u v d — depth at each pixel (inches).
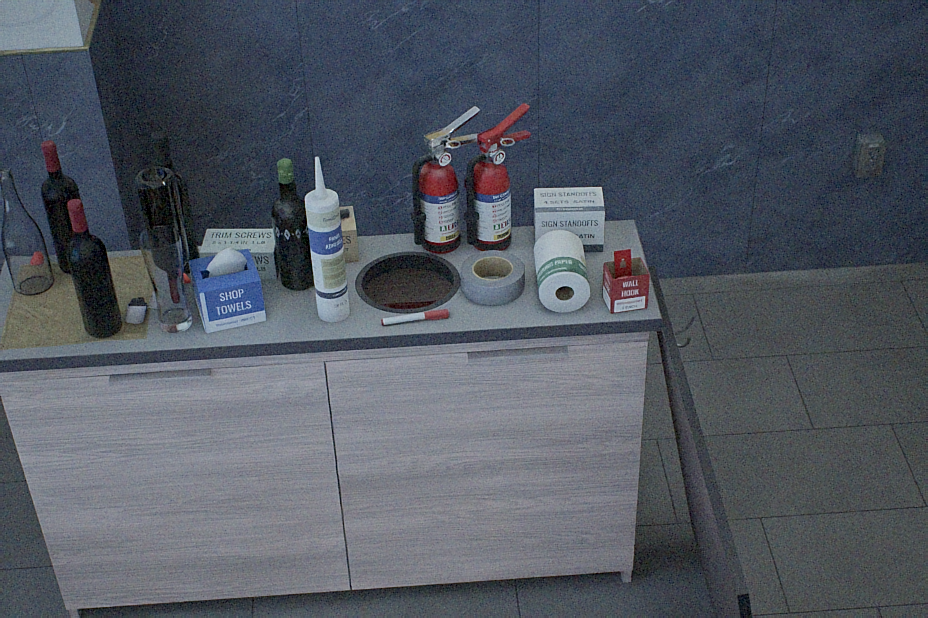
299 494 127.63
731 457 151.63
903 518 144.41
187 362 117.39
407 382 120.29
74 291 121.46
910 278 174.02
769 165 166.03
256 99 156.31
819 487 147.98
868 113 162.53
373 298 130.29
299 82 155.36
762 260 174.57
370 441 124.20
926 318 168.19
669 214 169.41
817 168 166.73
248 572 133.52
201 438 122.70
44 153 116.55
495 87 157.31
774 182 167.56
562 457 126.92
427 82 156.38
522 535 132.83
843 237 173.20
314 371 118.88
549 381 121.26
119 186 146.75
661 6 152.55
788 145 164.50
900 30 156.21
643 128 161.81
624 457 127.42
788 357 163.57
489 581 139.61
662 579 139.22
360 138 160.21
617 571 140.14
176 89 154.91
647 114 160.71
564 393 122.21
